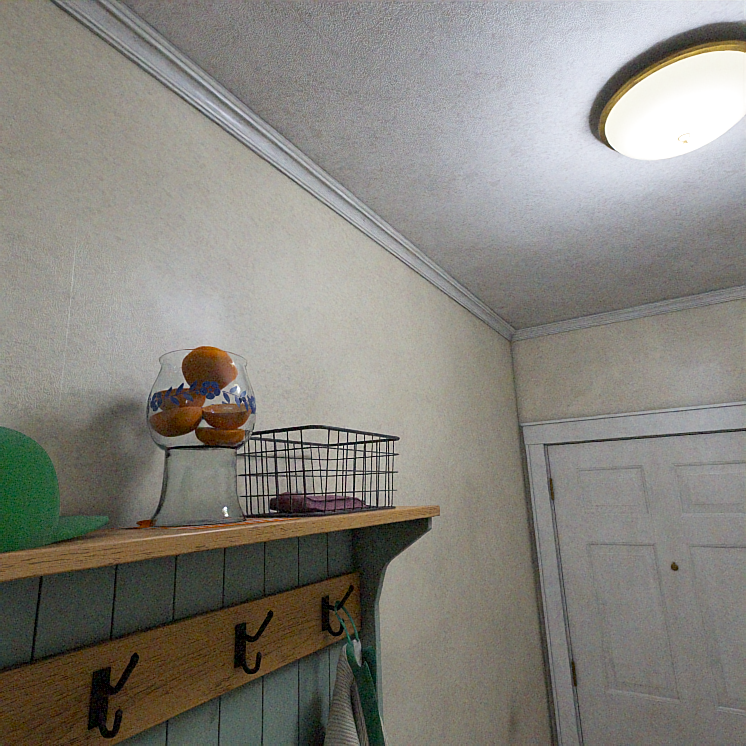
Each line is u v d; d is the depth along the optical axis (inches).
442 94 40.74
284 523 26.55
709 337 86.54
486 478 80.47
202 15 33.35
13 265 26.15
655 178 53.32
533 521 96.25
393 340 60.64
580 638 88.80
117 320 30.57
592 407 94.35
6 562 15.84
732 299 85.50
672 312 90.16
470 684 64.02
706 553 81.74
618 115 41.06
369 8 33.29
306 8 33.13
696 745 78.18
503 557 81.46
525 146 47.39
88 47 31.82
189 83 37.74
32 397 25.93
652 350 90.76
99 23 32.17
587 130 45.61
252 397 29.07
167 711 27.39
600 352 95.32
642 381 90.73
